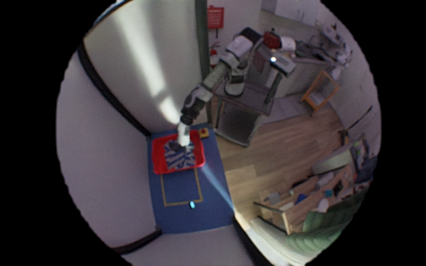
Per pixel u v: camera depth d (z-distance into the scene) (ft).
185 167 2.812
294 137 5.832
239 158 5.330
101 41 0.851
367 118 3.714
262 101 3.267
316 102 5.901
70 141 0.707
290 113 6.556
